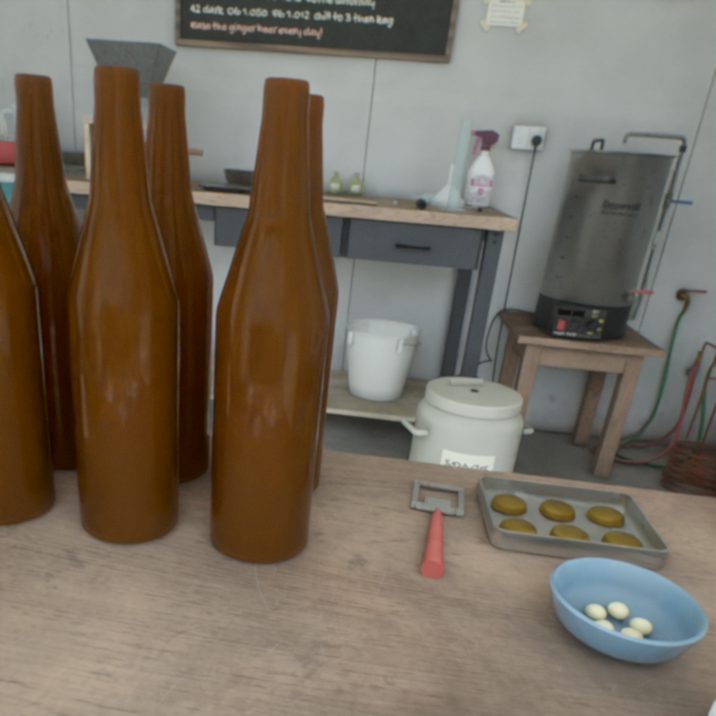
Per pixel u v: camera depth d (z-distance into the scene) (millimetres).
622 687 391
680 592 429
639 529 554
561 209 2374
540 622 441
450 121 2580
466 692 378
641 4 2353
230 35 2553
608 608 438
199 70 2629
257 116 2667
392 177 2688
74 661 378
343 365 3031
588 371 2891
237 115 2675
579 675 397
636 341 2443
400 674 387
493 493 601
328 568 481
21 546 478
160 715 347
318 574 473
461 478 634
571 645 422
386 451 2680
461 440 1900
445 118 2579
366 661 395
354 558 495
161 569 465
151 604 429
